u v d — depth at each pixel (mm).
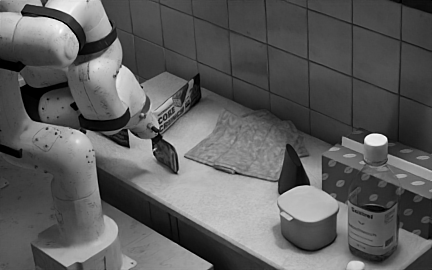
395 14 1720
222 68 2138
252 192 1822
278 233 1712
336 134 1961
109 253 1693
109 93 1638
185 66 2233
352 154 1755
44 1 2358
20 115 1637
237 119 1982
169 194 1832
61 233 1687
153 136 1807
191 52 2195
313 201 1665
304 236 1650
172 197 1823
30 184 1995
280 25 1947
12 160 1637
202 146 1960
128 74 1728
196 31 2150
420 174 1682
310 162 1895
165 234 1884
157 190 1846
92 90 1621
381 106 1838
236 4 2017
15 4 1683
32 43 1495
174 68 2267
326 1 1828
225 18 2061
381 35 1764
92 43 1593
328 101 1938
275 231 1717
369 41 1792
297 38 1928
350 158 1744
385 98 1822
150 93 2166
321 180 1841
